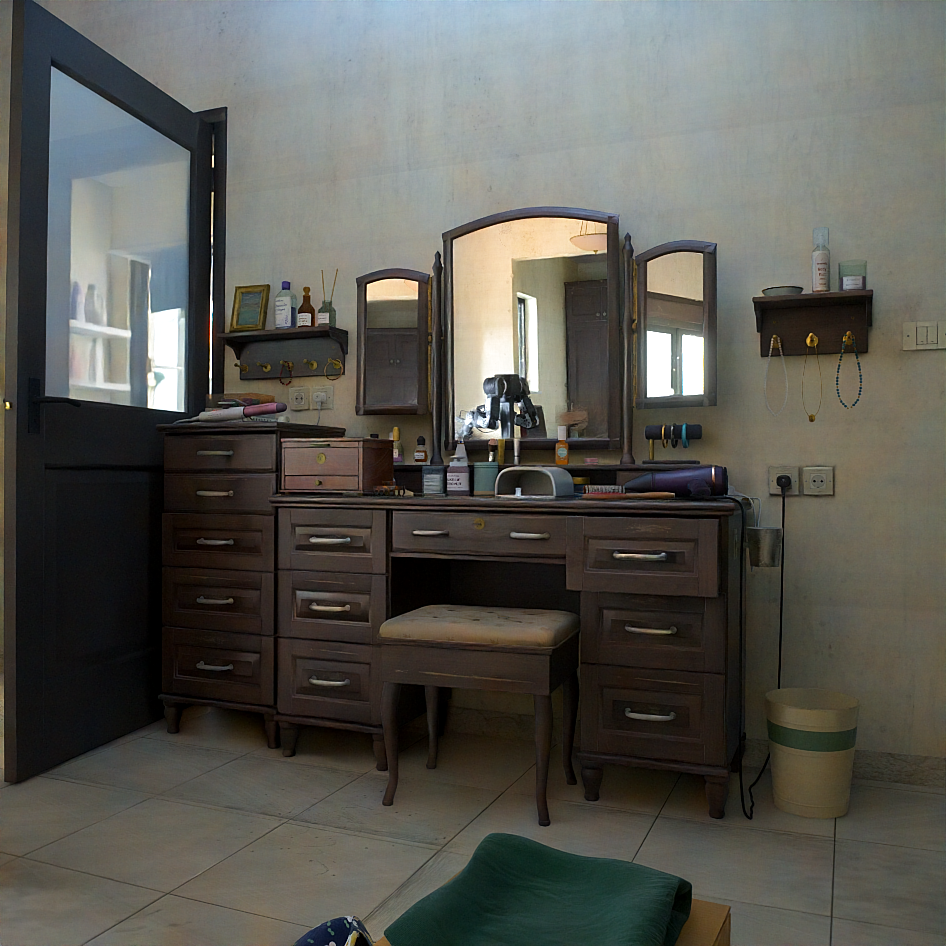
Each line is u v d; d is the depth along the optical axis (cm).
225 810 220.4
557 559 232.5
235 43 326.3
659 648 220.7
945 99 237.8
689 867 189.2
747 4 257.6
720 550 218.1
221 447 277.1
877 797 230.0
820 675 249.0
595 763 226.8
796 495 251.9
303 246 314.3
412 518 246.4
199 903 172.1
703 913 113.6
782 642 253.0
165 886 178.9
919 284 240.1
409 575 261.4
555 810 222.0
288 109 317.2
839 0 248.0
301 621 259.8
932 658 238.3
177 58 336.4
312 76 313.5
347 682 253.1
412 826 211.4
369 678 251.7
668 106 266.2
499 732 284.1
